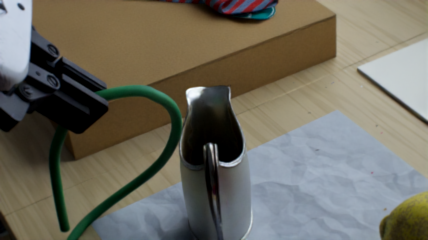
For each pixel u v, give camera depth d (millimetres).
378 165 671
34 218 656
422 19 855
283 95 764
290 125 726
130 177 688
